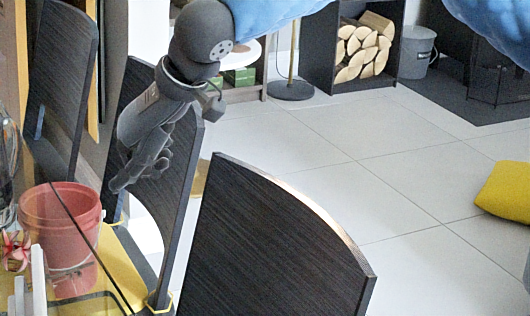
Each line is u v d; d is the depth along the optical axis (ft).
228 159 4.912
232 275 4.972
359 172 11.583
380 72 14.933
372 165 11.809
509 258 9.684
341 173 11.525
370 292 3.875
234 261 4.951
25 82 10.263
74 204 6.006
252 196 4.807
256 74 13.775
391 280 9.164
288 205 4.588
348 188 11.127
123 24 8.367
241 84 13.487
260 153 11.972
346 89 14.340
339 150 12.209
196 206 10.466
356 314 3.892
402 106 13.952
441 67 15.911
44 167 7.795
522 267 9.510
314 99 14.008
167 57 3.223
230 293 4.997
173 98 3.185
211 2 3.022
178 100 3.191
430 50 15.038
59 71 7.901
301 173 11.460
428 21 15.476
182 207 5.482
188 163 5.377
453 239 10.037
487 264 9.544
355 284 3.957
